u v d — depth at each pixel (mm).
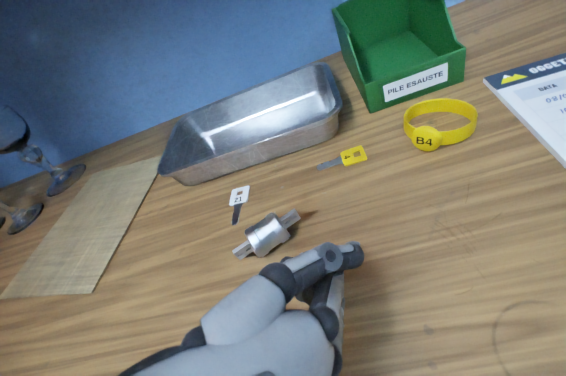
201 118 434
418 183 249
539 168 218
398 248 218
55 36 441
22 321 322
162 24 437
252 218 296
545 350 152
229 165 344
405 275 203
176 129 414
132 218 372
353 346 186
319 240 248
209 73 494
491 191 220
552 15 332
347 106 363
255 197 315
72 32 438
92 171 524
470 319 173
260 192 317
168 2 417
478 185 227
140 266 310
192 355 92
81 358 259
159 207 370
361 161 291
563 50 289
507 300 172
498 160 235
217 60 479
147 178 426
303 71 392
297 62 489
